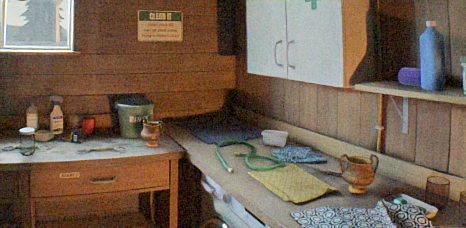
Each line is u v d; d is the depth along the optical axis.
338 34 1.275
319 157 1.451
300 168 1.358
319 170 1.293
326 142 1.518
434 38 0.934
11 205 1.935
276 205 1.046
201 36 2.423
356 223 0.859
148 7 2.335
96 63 2.193
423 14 1.103
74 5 2.198
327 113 1.560
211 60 2.422
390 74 1.231
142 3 2.327
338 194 1.075
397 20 1.216
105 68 2.206
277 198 1.098
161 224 2.087
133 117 1.906
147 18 2.317
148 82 2.274
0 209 1.913
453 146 0.932
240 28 2.427
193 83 2.363
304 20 1.478
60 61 2.131
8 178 1.456
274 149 1.567
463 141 0.900
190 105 2.339
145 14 2.316
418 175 1.028
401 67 1.183
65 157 1.553
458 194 0.863
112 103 2.191
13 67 2.046
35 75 2.078
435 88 0.915
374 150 1.263
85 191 1.546
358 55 1.267
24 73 2.060
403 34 1.185
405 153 1.117
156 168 1.656
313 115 1.654
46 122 2.040
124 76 2.234
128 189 1.604
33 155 1.557
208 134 1.920
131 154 1.622
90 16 2.219
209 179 1.542
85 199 2.067
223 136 1.874
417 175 1.032
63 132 1.984
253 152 1.569
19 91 2.038
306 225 0.892
